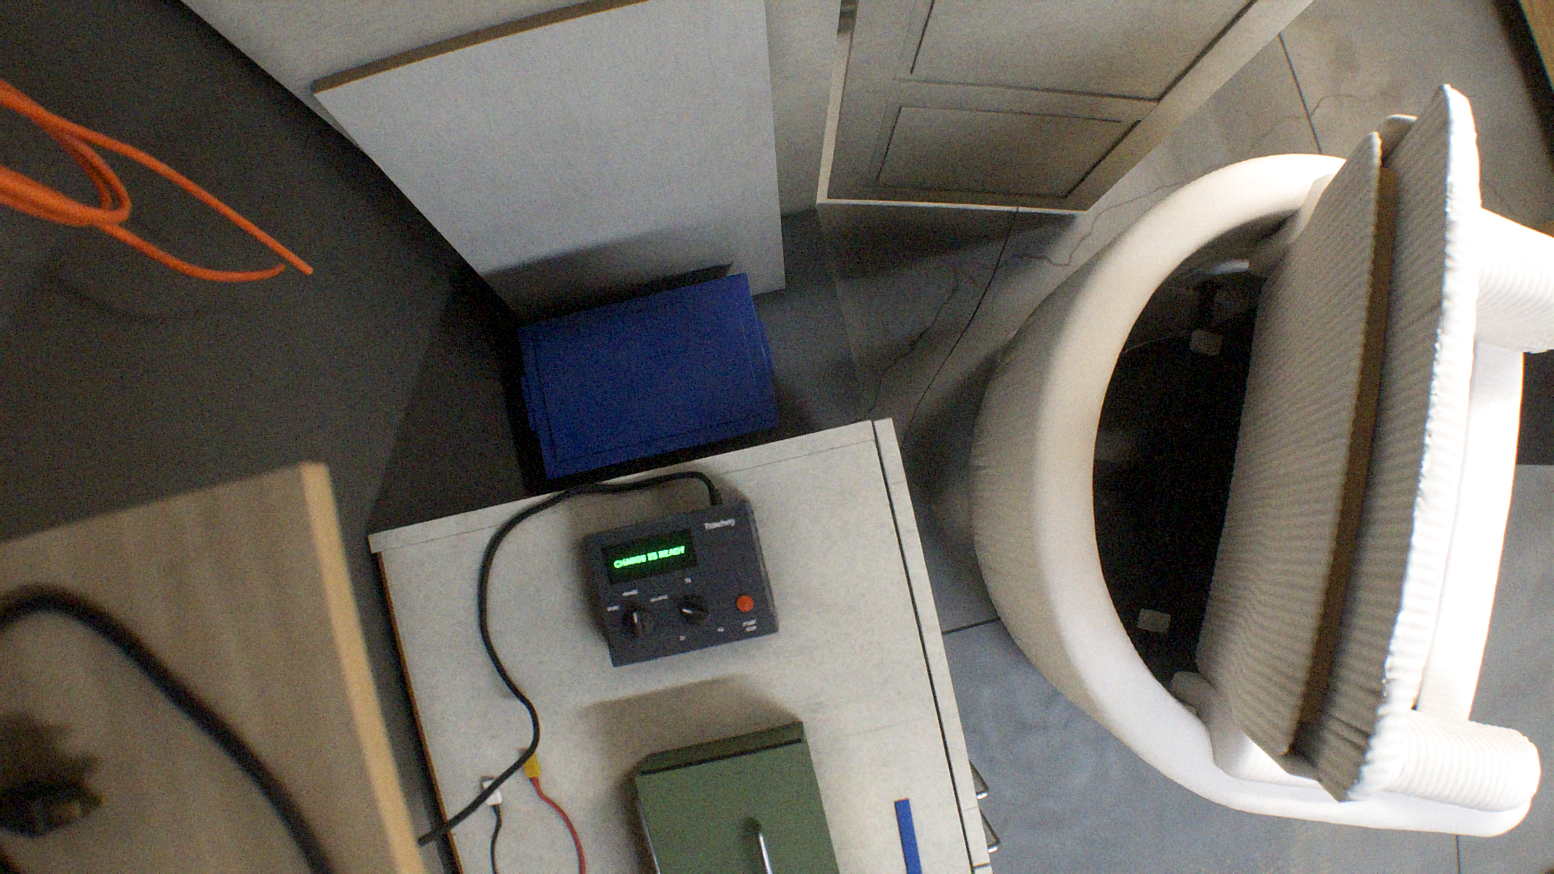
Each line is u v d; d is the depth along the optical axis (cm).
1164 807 159.6
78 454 44.4
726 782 72.8
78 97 48.0
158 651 27.6
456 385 119.2
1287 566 80.8
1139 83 108.4
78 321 46.2
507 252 123.3
